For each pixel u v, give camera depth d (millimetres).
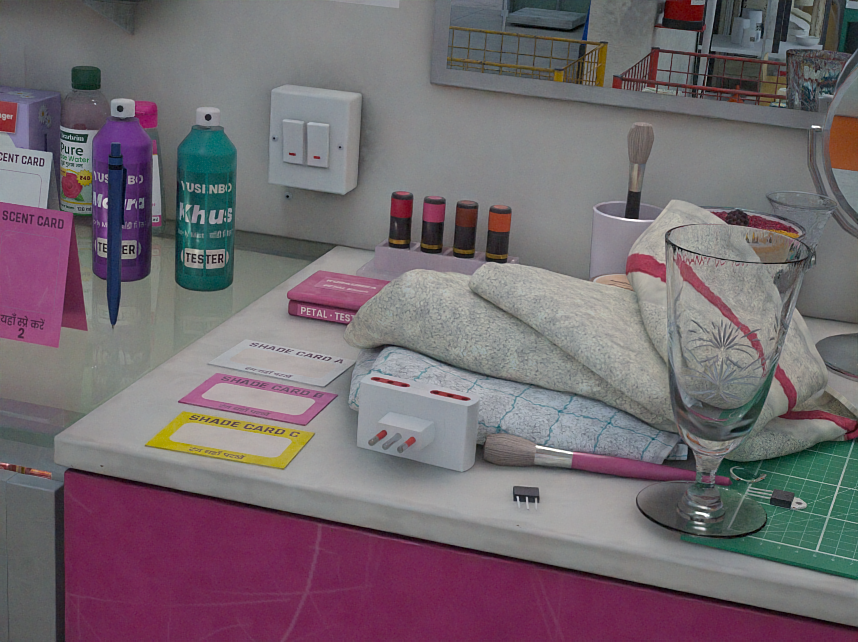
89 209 1391
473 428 925
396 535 893
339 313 1176
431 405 923
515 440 938
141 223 1233
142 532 941
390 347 1024
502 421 949
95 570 960
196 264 1223
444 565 885
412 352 995
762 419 941
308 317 1186
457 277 1032
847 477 954
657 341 982
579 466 936
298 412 998
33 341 1090
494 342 985
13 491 962
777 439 969
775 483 938
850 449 999
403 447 898
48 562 969
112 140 1206
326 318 1180
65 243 1078
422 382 956
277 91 1329
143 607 957
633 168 1221
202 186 1203
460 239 1286
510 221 1277
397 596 900
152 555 944
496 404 957
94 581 963
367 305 1018
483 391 965
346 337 1070
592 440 942
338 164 1331
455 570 883
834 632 825
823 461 977
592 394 969
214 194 1207
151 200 1242
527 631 881
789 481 942
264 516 912
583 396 979
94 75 1366
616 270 1224
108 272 1114
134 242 1233
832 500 919
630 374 940
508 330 990
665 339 973
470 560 879
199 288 1230
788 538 864
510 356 982
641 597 853
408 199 1293
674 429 955
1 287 1094
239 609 936
